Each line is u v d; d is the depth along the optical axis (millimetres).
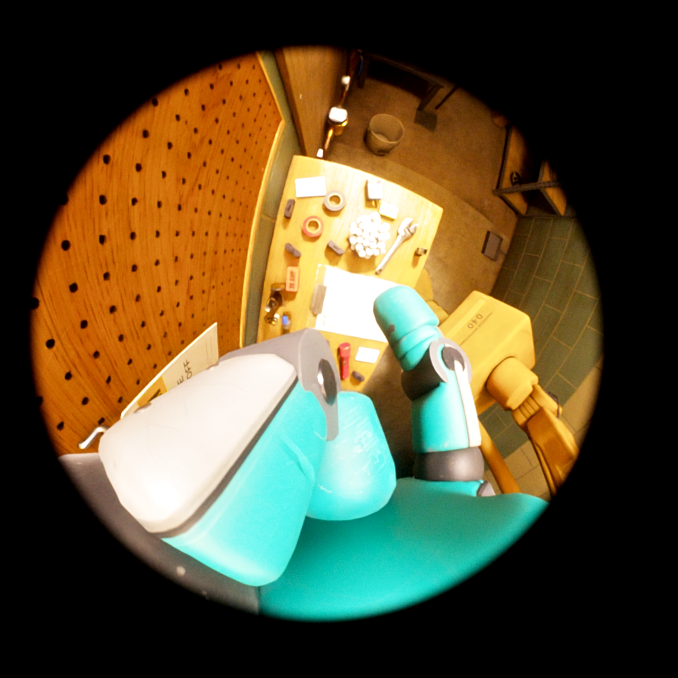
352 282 535
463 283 1326
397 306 72
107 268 65
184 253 143
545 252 685
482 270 1239
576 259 421
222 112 83
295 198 424
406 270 509
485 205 945
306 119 275
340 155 927
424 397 55
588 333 364
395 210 413
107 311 73
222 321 283
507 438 808
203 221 152
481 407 490
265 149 194
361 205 426
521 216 849
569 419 387
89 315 59
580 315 427
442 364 53
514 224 952
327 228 465
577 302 448
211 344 170
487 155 699
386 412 2203
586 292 374
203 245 169
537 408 227
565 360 518
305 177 392
